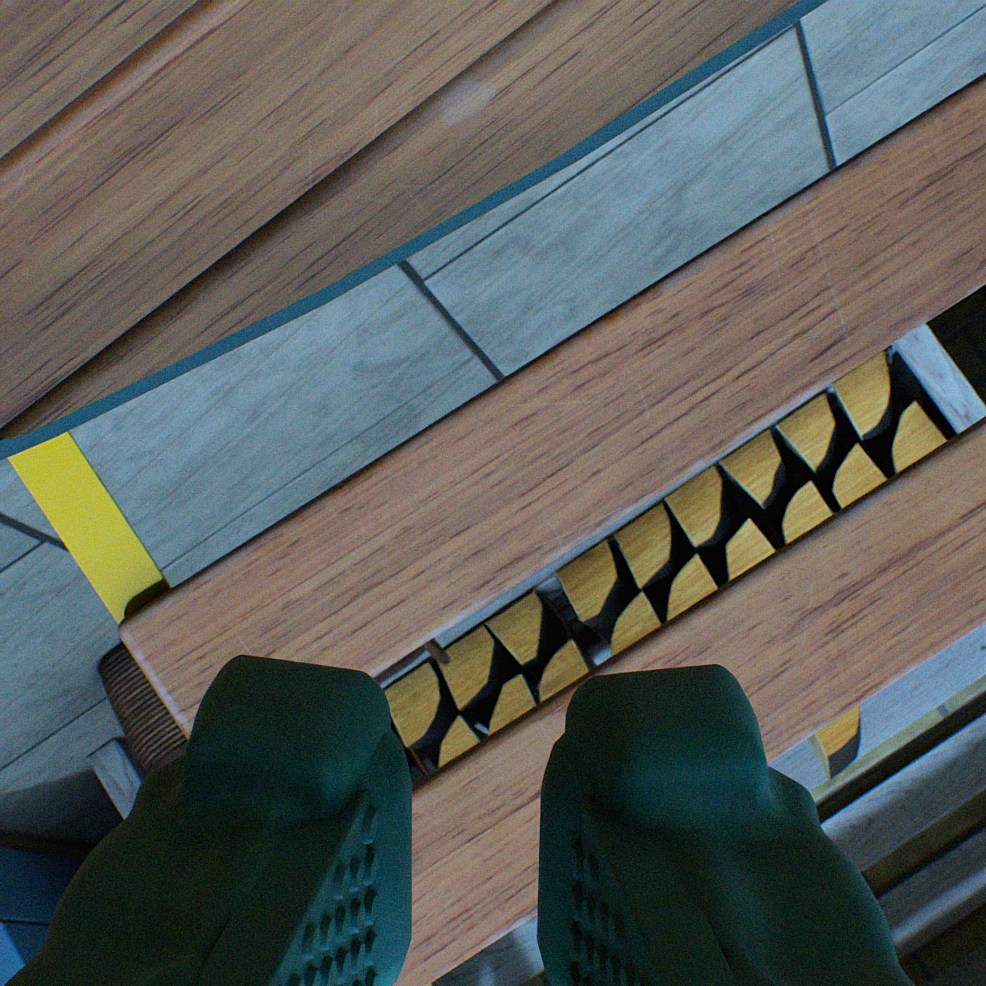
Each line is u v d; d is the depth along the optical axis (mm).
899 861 3839
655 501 3547
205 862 223
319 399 2896
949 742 3822
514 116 517
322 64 452
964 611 993
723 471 3619
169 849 226
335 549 953
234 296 515
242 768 228
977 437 986
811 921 219
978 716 3854
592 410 961
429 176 519
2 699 3163
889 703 3848
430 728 3587
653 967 211
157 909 219
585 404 961
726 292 963
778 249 964
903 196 969
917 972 3807
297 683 232
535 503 962
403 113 487
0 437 516
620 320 959
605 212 2902
